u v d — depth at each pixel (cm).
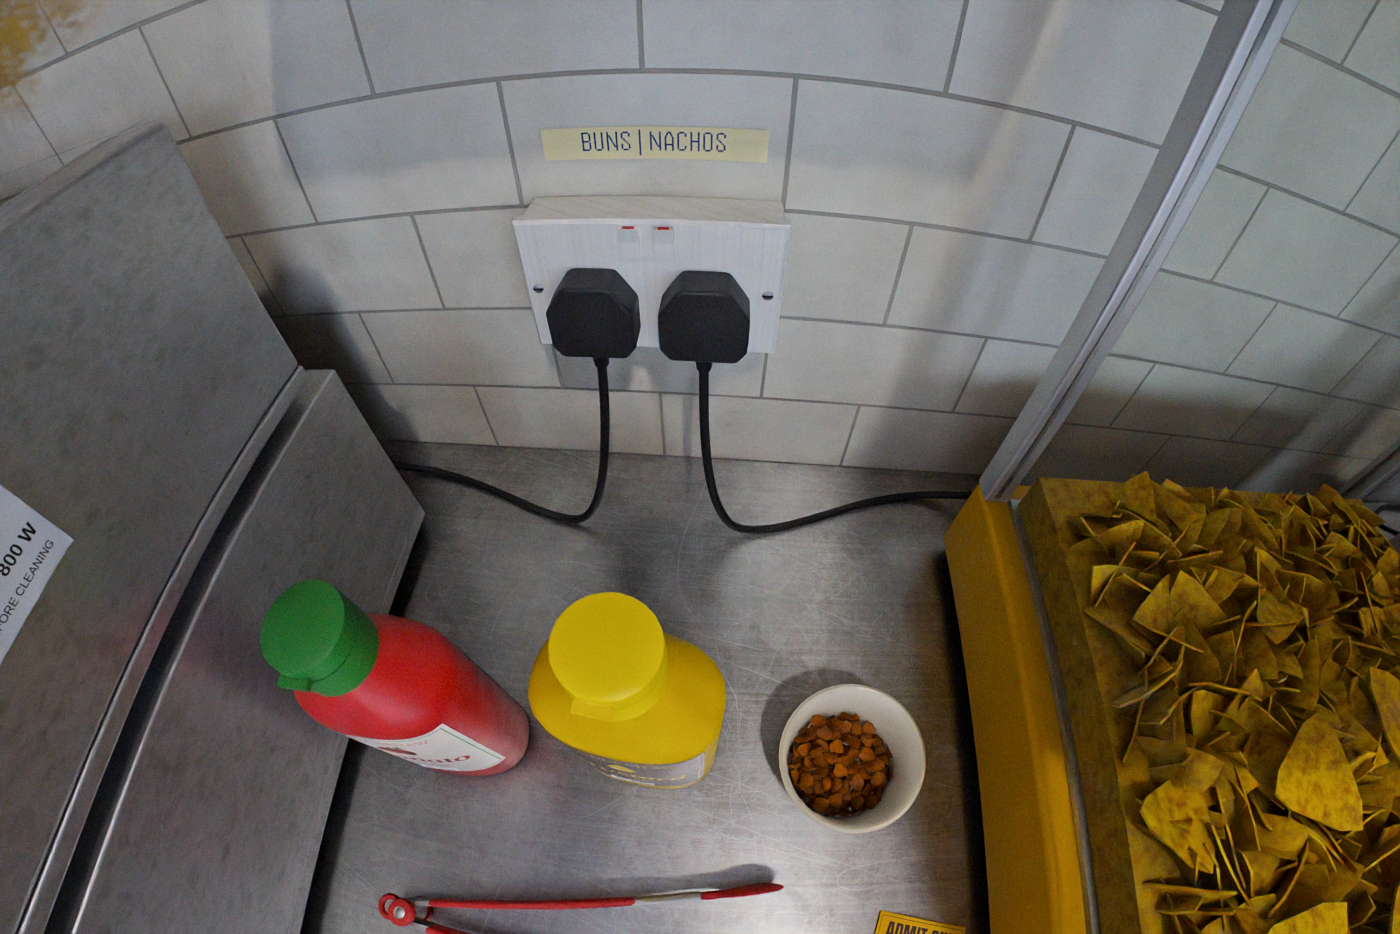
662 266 28.4
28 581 11.5
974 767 31.2
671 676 20.1
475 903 24.3
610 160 27.0
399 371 40.6
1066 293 30.6
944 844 28.3
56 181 11.6
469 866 27.4
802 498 44.3
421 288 34.1
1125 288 20.3
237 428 21.8
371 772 30.3
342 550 30.7
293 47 20.9
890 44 21.1
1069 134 22.8
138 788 14.9
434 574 39.6
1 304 10.2
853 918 26.0
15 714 10.5
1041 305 31.6
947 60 21.2
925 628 37.4
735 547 41.5
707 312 28.0
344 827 27.9
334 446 29.6
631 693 16.7
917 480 45.5
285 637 17.1
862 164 26.1
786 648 36.7
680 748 20.2
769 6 20.3
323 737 27.8
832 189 27.5
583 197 28.5
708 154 26.4
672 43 22.0
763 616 38.1
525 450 47.1
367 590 33.5
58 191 11.3
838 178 26.9
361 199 28.6
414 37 21.3
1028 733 25.1
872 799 29.3
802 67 22.5
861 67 22.1
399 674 20.3
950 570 38.3
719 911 26.4
